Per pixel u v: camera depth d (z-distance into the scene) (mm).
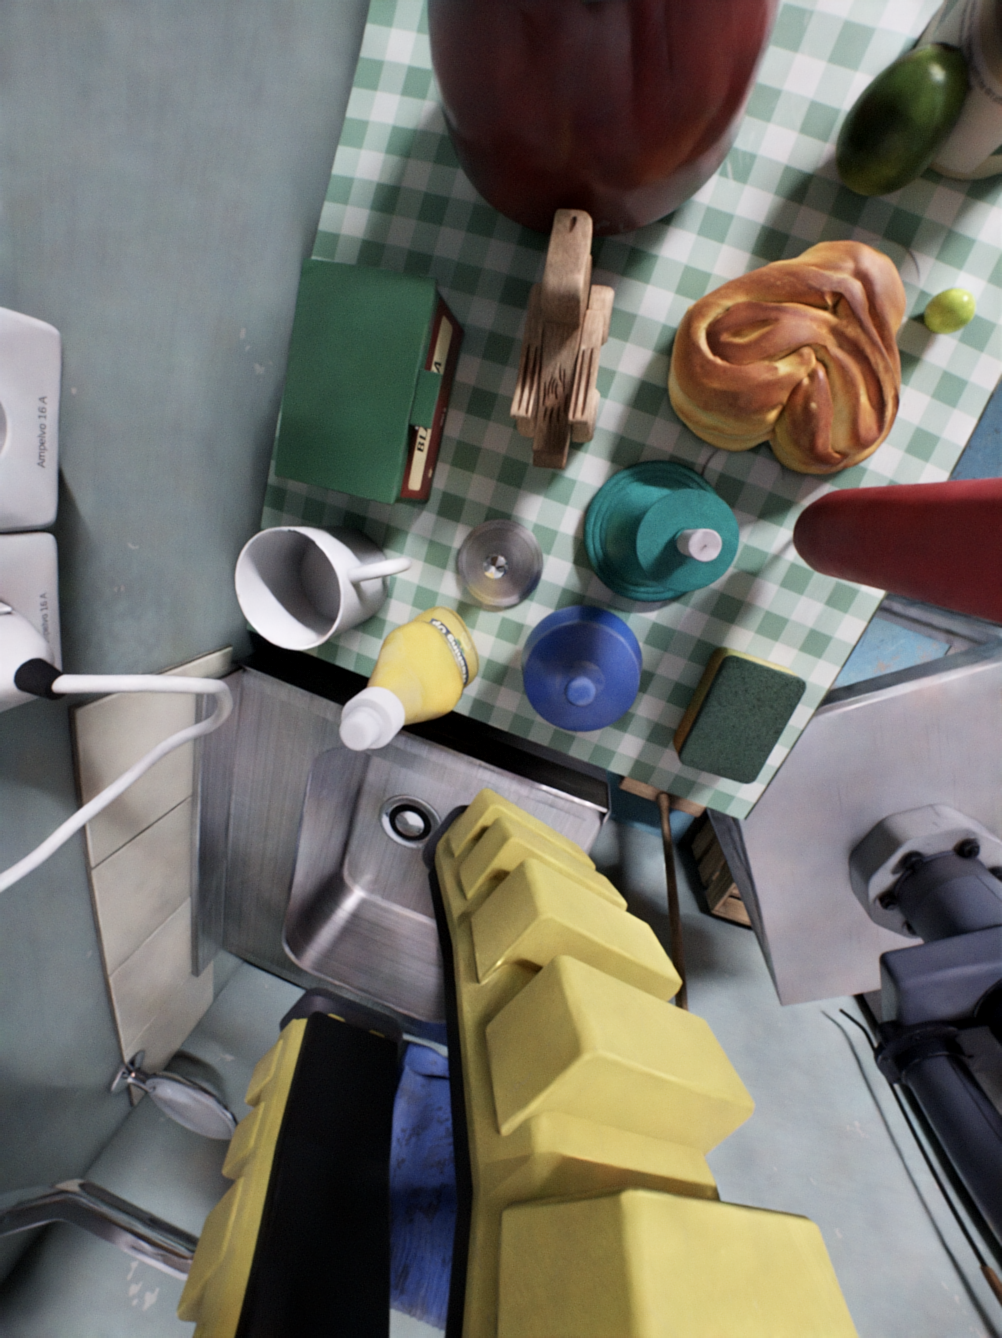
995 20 172
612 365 294
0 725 219
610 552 325
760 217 250
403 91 256
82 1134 391
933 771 454
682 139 191
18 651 148
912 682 442
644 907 1100
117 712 292
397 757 410
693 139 193
